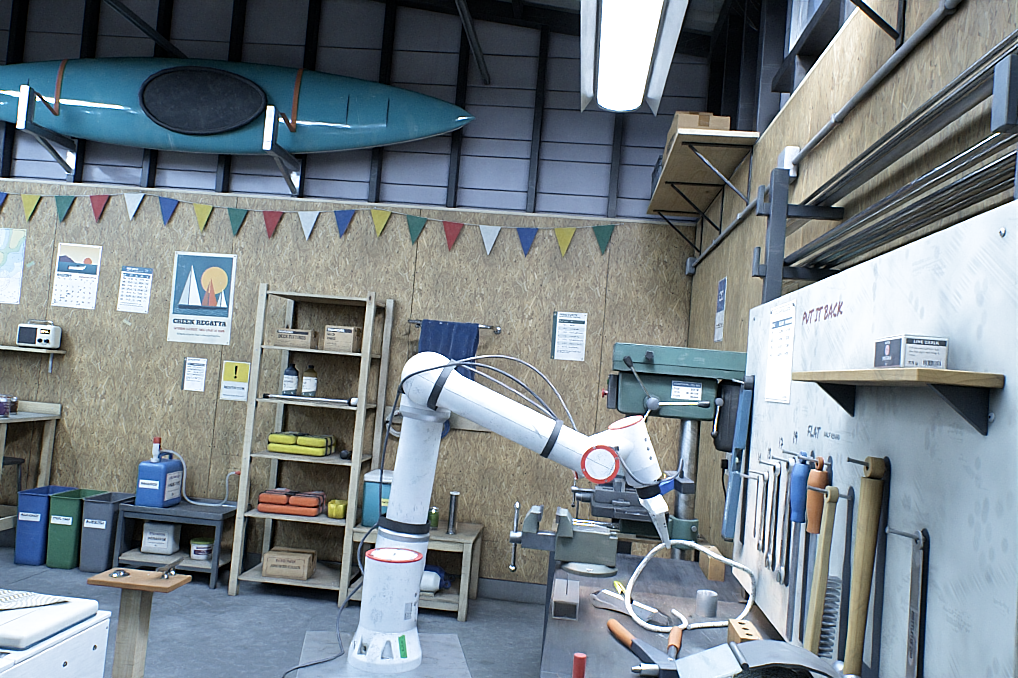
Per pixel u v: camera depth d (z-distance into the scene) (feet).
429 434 5.621
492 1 16.427
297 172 16.627
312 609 14.197
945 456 2.991
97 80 16.165
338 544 16.100
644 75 7.265
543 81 16.275
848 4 7.082
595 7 6.176
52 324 16.662
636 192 16.261
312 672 4.906
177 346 16.646
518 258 16.081
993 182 3.702
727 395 8.801
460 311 16.132
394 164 16.768
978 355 2.804
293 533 16.198
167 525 15.531
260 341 14.827
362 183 16.810
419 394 5.267
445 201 16.622
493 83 16.666
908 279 3.466
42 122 16.372
